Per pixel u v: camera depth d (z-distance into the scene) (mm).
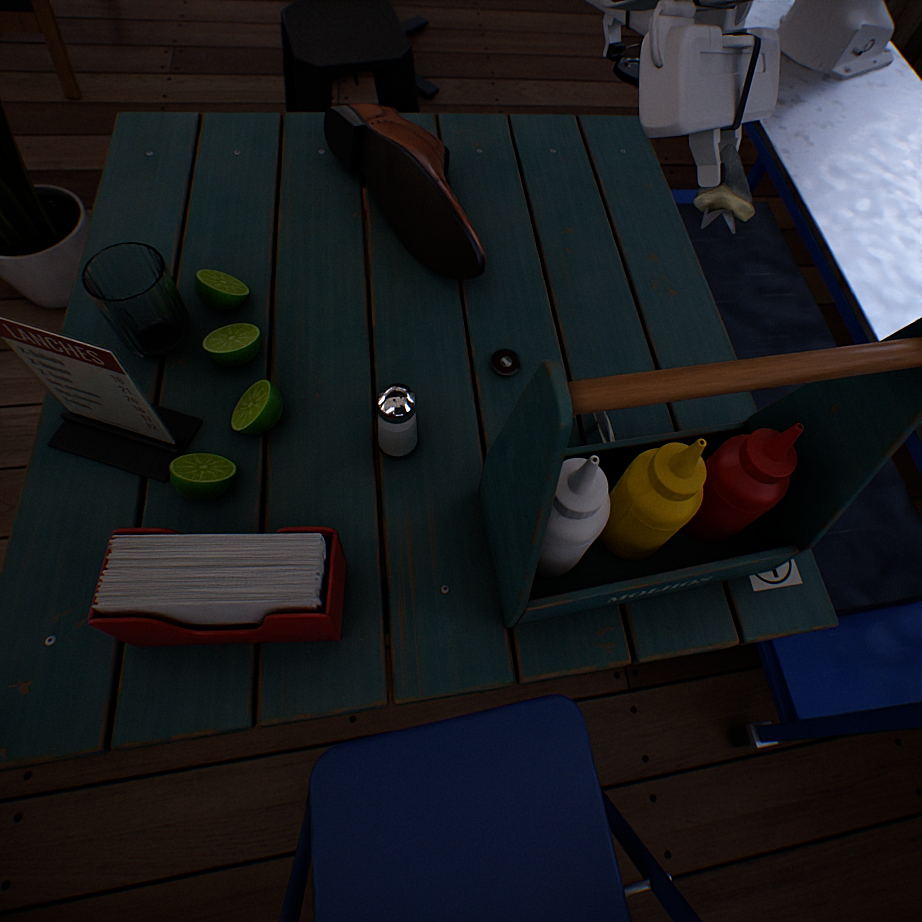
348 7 1498
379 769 697
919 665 1081
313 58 1376
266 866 991
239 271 697
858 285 835
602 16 2480
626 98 2209
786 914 1047
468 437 628
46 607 499
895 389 426
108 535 534
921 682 1066
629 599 549
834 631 1093
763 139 999
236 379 627
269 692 489
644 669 1224
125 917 938
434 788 694
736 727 1190
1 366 1375
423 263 729
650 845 1073
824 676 1051
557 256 772
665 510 485
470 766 710
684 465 462
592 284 756
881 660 1077
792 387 1238
